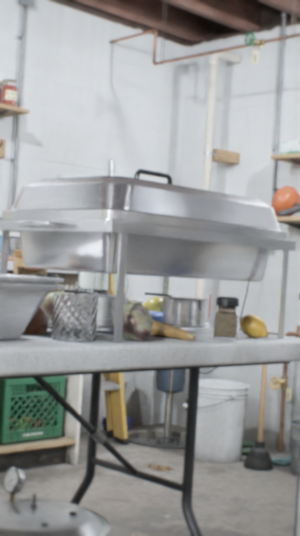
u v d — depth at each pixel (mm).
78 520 1930
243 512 3224
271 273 4533
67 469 3733
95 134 4563
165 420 4599
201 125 4944
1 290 1389
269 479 3778
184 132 5039
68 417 3849
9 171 4185
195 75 4996
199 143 4949
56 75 4364
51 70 4338
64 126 4414
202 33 5083
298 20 4627
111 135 4643
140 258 1625
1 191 4157
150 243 1636
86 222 1564
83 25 4472
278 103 4523
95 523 1954
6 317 1422
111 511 3129
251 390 4595
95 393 2169
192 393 1928
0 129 4138
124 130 4709
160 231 1605
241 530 2994
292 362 4411
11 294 1406
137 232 1562
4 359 1323
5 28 4134
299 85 4458
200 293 4589
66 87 4411
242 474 3841
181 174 5039
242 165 4710
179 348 1600
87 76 4507
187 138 5020
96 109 4560
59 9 4357
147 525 2985
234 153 4689
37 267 1733
